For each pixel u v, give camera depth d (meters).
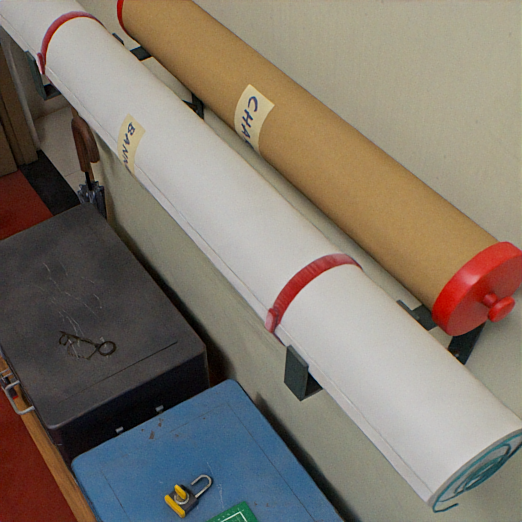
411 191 0.587
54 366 1.311
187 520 1.115
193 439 1.195
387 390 0.482
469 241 0.550
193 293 1.497
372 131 0.688
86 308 1.382
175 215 0.648
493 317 0.558
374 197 0.600
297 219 0.571
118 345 1.323
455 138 0.594
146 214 1.516
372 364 0.491
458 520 0.934
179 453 1.183
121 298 1.387
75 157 2.769
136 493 1.150
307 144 0.649
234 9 0.799
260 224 0.569
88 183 1.602
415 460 0.471
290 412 1.321
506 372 0.689
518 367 0.669
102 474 1.177
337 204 0.633
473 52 0.533
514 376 0.681
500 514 0.831
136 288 1.398
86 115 0.745
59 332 1.355
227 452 1.175
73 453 1.340
